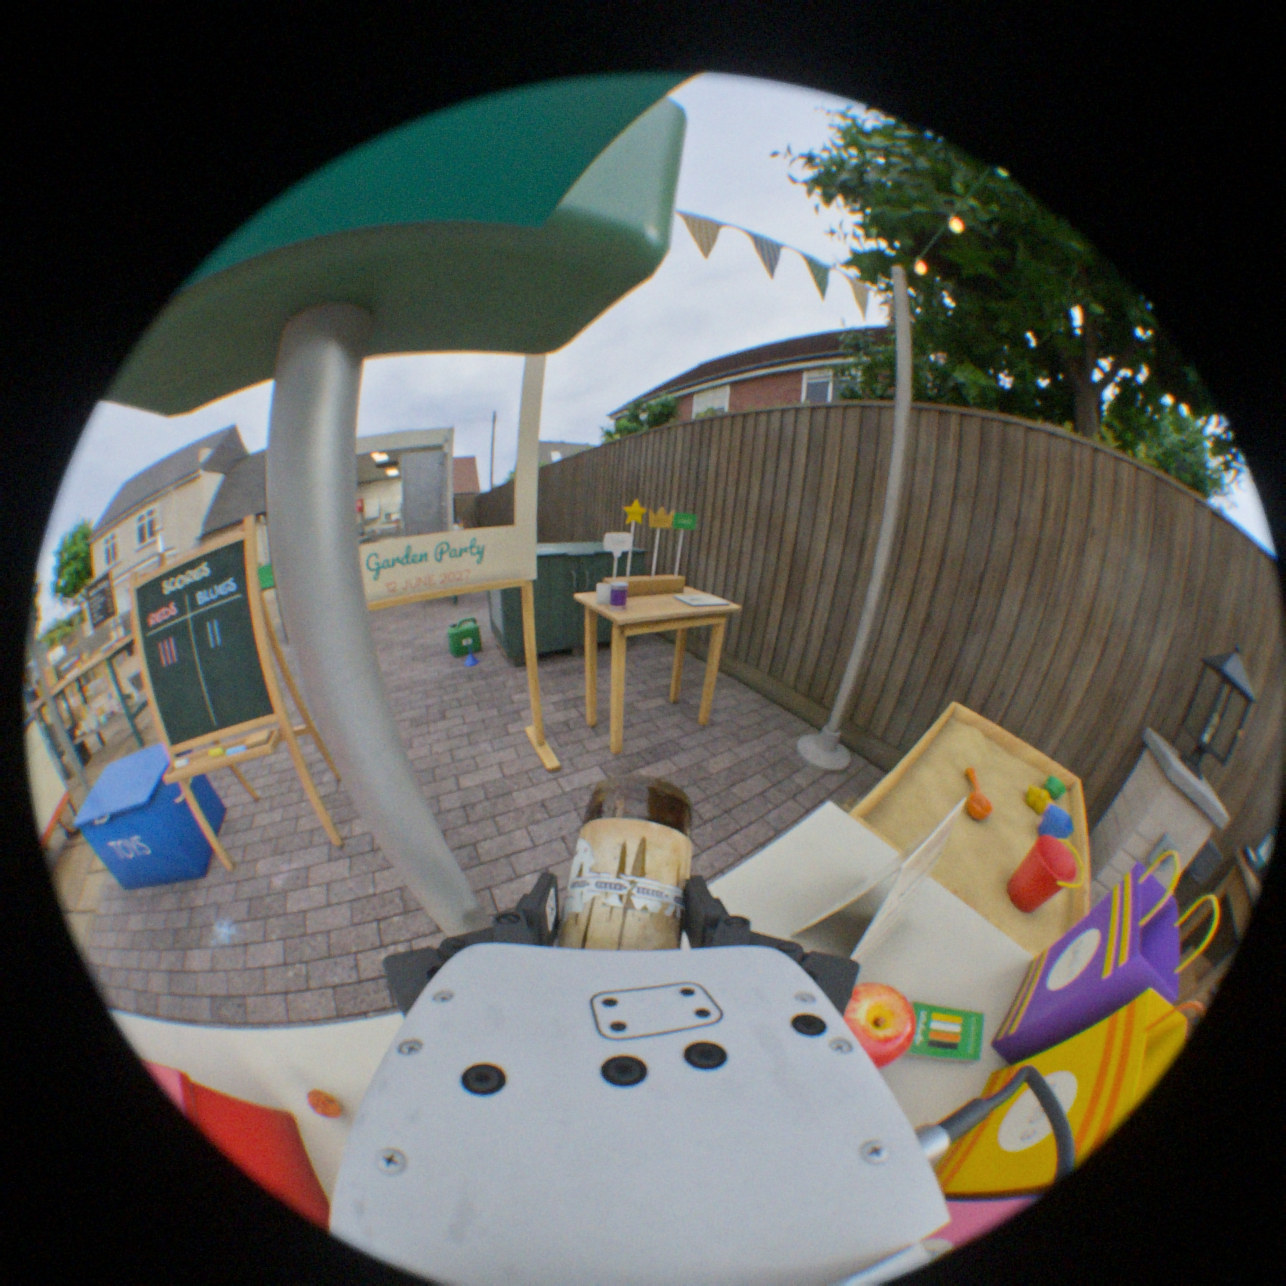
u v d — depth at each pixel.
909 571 1.279
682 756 1.636
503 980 0.062
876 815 0.610
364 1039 0.121
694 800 1.390
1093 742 0.676
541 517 5.010
